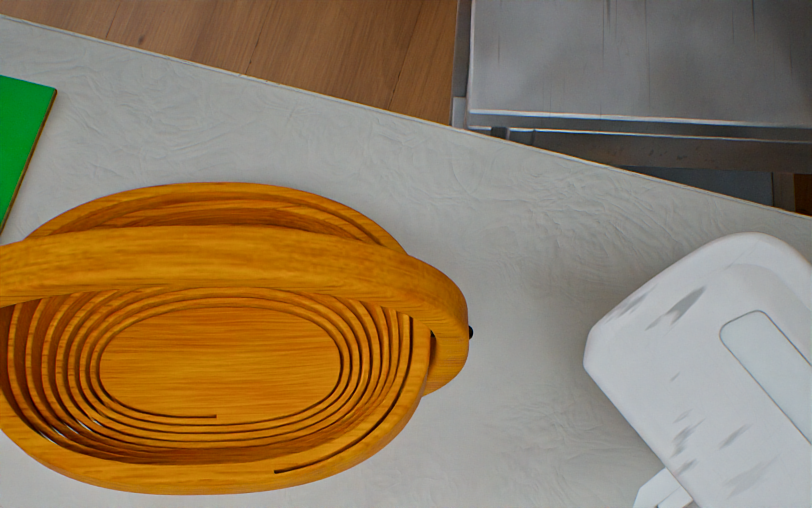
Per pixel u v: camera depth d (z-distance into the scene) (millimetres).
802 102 646
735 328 360
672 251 560
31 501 524
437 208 567
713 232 563
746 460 357
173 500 524
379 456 531
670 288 360
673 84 649
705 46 656
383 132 579
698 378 362
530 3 664
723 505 360
